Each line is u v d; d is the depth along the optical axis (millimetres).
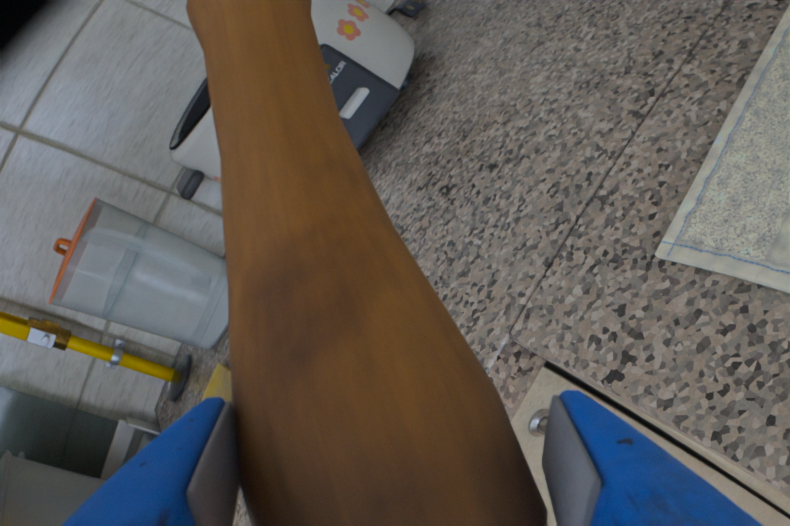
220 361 642
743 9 305
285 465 83
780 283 262
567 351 332
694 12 329
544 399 461
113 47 477
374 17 464
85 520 62
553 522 542
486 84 448
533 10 442
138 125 567
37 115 461
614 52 365
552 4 428
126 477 70
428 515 83
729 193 286
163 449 76
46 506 525
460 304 394
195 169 500
